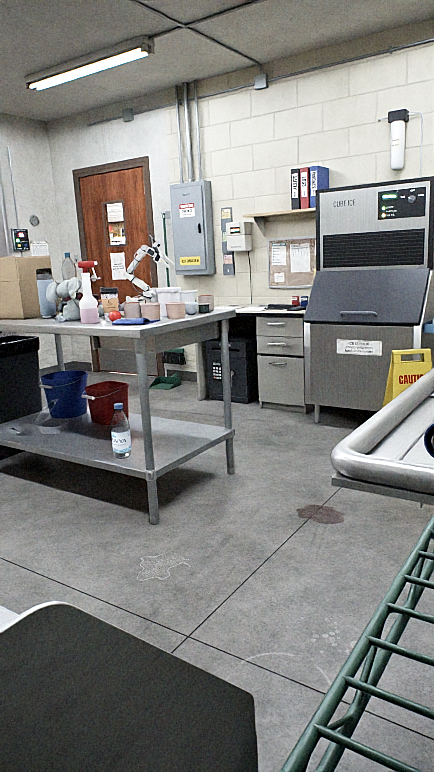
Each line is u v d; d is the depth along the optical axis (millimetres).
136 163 5149
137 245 5372
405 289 3380
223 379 2924
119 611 1908
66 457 2754
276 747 1352
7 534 2499
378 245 3518
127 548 2322
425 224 3344
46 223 5791
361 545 2248
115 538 2411
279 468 3092
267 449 3400
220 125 4600
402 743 1345
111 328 2355
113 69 4235
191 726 309
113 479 3062
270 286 4643
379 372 3479
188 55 4025
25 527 2557
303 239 4395
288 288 4575
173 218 4912
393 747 1335
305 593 1953
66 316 2723
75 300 2701
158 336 2556
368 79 3887
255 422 3955
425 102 3720
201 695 315
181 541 2356
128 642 258
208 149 4711
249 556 2211
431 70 3659
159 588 2029
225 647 1706
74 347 6188
